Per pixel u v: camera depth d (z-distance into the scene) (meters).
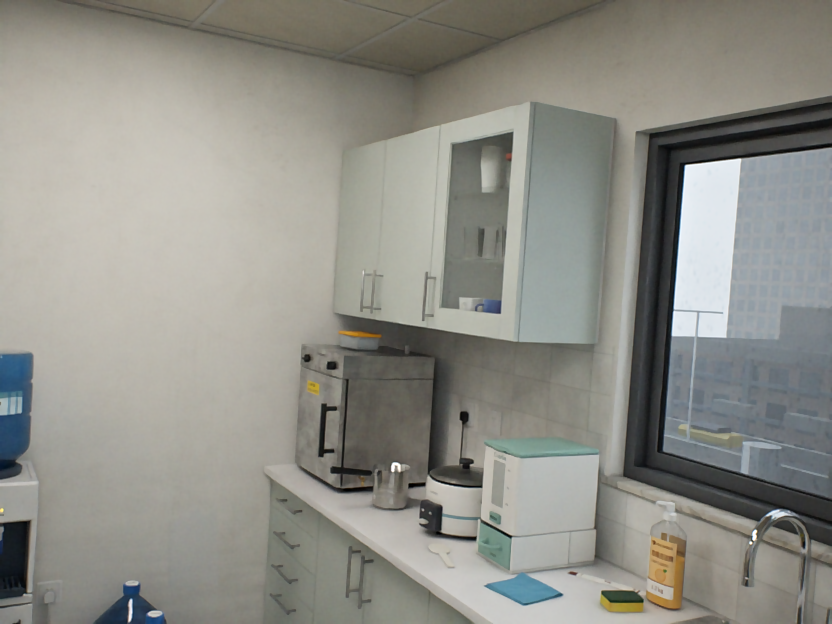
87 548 3.076
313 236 3.442
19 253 2.895
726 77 2.154
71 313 2.992
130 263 3.083
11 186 2.869
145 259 3.109
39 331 2.944
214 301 3.251
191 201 3.180
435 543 2.497
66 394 3.003
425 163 2.849
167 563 3.229
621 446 2.490
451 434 3.247
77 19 2.939
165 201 3.131
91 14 2.960
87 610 3.092
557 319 2.443
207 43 3.171
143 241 3.101
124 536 3.140
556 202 2.411
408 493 3.090
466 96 3.251
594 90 2.597
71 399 3.012
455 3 2.657
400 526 2.667
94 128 2.990
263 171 3.315
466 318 2.586
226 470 3.322
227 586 3.358
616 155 2.499
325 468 3.093
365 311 3.219
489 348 3.040
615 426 2.473
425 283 2.737
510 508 2.302
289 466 3.400
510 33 2.930
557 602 2.106
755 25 2.083
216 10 2.894
